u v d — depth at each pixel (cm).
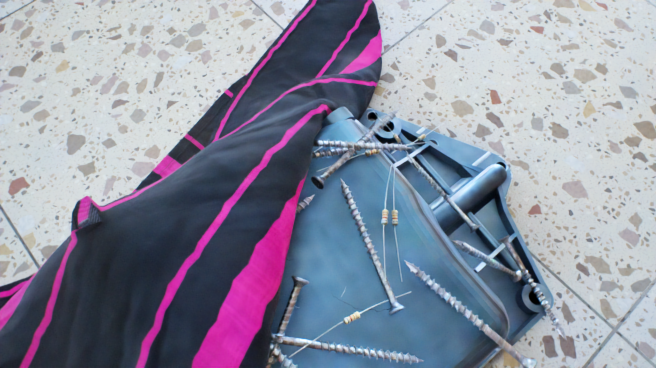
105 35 44.1
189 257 19.6
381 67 40.6
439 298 21.9
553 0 45.1
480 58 42.4
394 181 24.5
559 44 42.9
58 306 20.1
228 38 43.7
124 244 20.0
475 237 32.7
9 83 41.9
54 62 42.8
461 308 21.3
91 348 19.4
